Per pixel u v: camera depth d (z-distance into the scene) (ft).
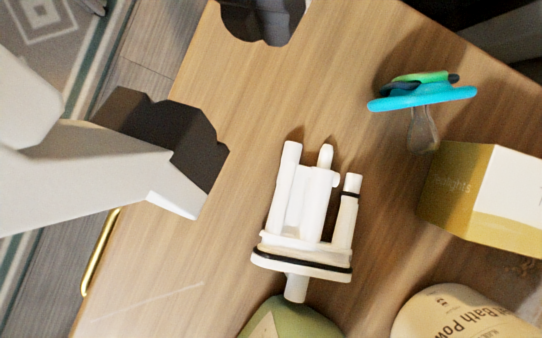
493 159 0.504
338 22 0.573
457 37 0.620
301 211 0.567
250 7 0.223
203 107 0.549
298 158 0.562
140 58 2.797
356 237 0.634
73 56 2.687
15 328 2.897
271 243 0.539
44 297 2.908
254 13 0.228
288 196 0.548
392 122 0.617
